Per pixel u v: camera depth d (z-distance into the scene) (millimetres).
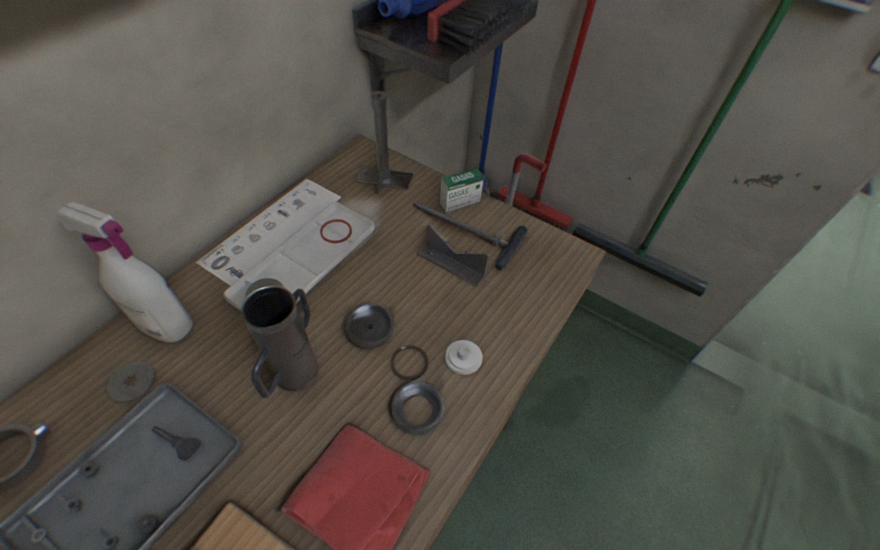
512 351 823
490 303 881
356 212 974
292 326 634
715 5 1070
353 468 666
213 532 610
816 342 1934
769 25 989
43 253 680
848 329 1981
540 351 826
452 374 791
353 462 670
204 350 793
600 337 1894
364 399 757
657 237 1562
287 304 674
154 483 664
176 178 803
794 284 2112
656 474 1585
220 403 741
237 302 849
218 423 700
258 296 648
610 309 1906
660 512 1515
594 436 1652
